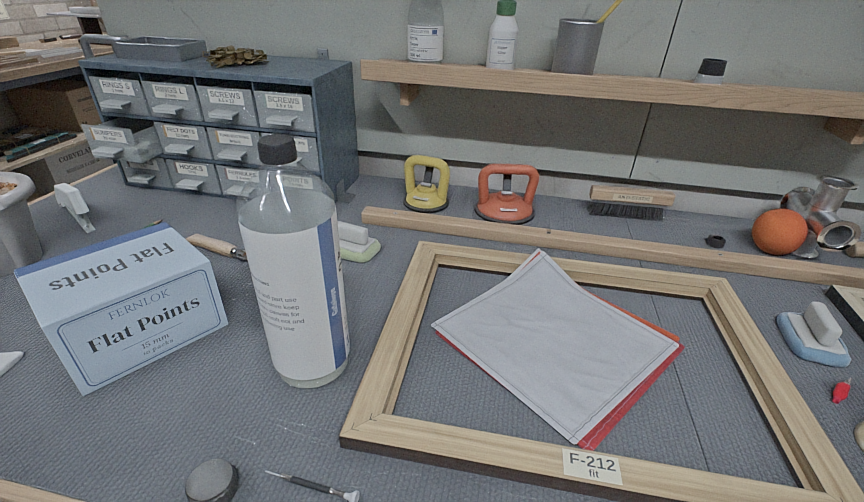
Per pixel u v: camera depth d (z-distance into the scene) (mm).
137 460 412
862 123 665
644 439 446
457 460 404
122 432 436
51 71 2123
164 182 910
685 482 389
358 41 832
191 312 523
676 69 748
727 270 704
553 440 442
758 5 681
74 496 384
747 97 651
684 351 553
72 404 461
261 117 776
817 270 677
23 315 572
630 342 558
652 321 599
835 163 773
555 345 549
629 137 822
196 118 808
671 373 522
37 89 2394
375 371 485
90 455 415
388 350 512
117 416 451
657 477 392
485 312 598
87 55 940
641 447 439
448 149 908
